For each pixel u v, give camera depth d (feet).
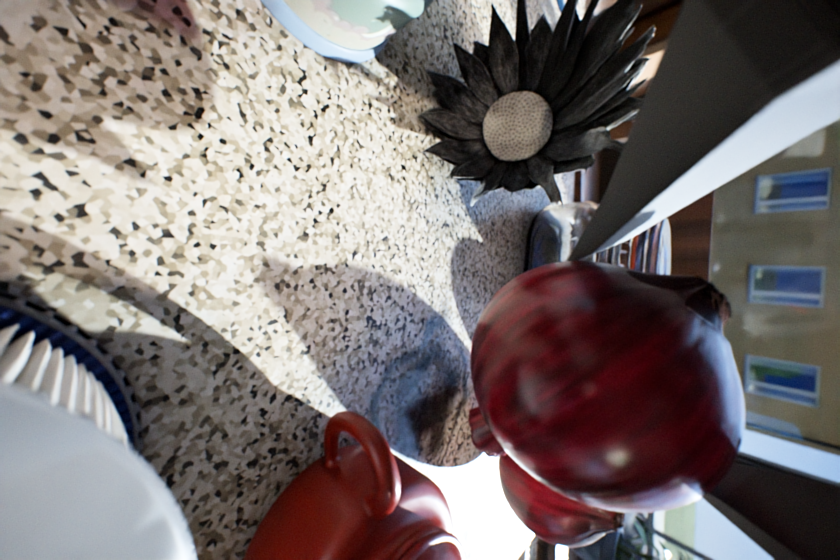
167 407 0.318
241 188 0.358
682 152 0.187
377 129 0.493
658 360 0.234
